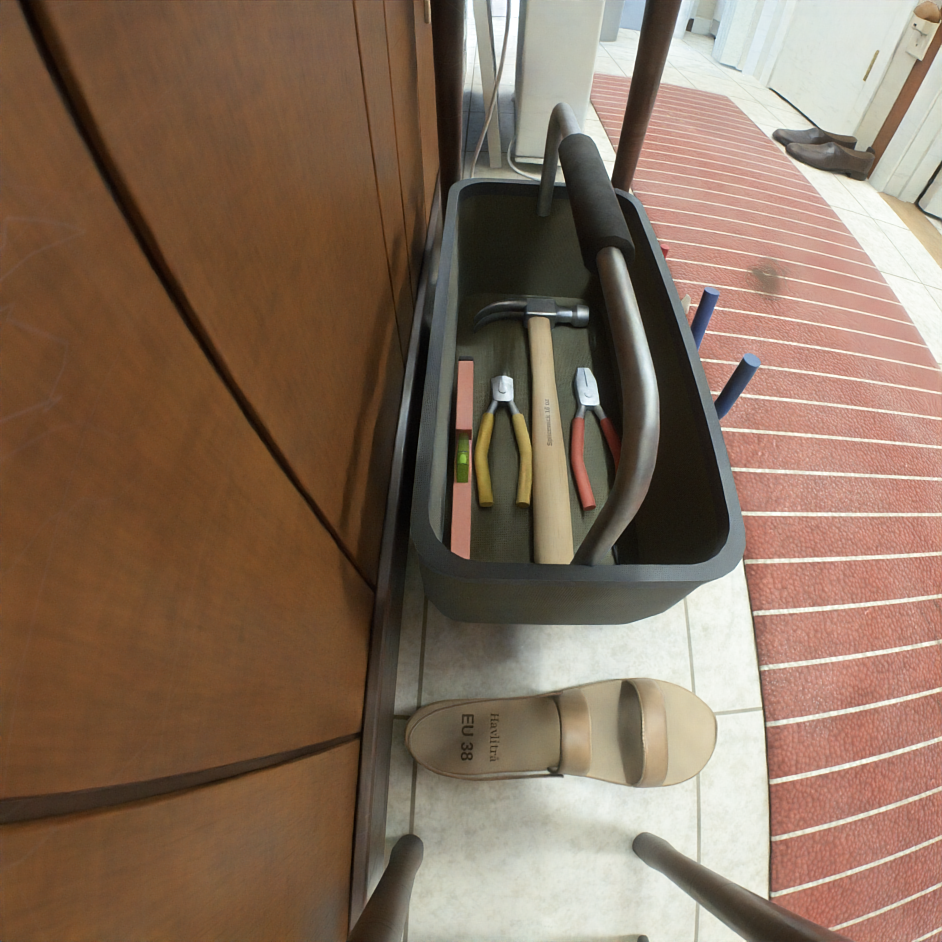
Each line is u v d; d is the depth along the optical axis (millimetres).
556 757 309
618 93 972
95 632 65
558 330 520
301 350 162
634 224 407
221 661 109
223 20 77
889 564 382
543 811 302
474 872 279
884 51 667
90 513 65
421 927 257
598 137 822
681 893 262
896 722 306
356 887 219
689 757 304
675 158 779
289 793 147
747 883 260
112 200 62
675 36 1489
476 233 473
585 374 474
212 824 94
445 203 462
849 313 568
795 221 690
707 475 276
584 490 409
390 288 322
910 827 256
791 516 411
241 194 105
